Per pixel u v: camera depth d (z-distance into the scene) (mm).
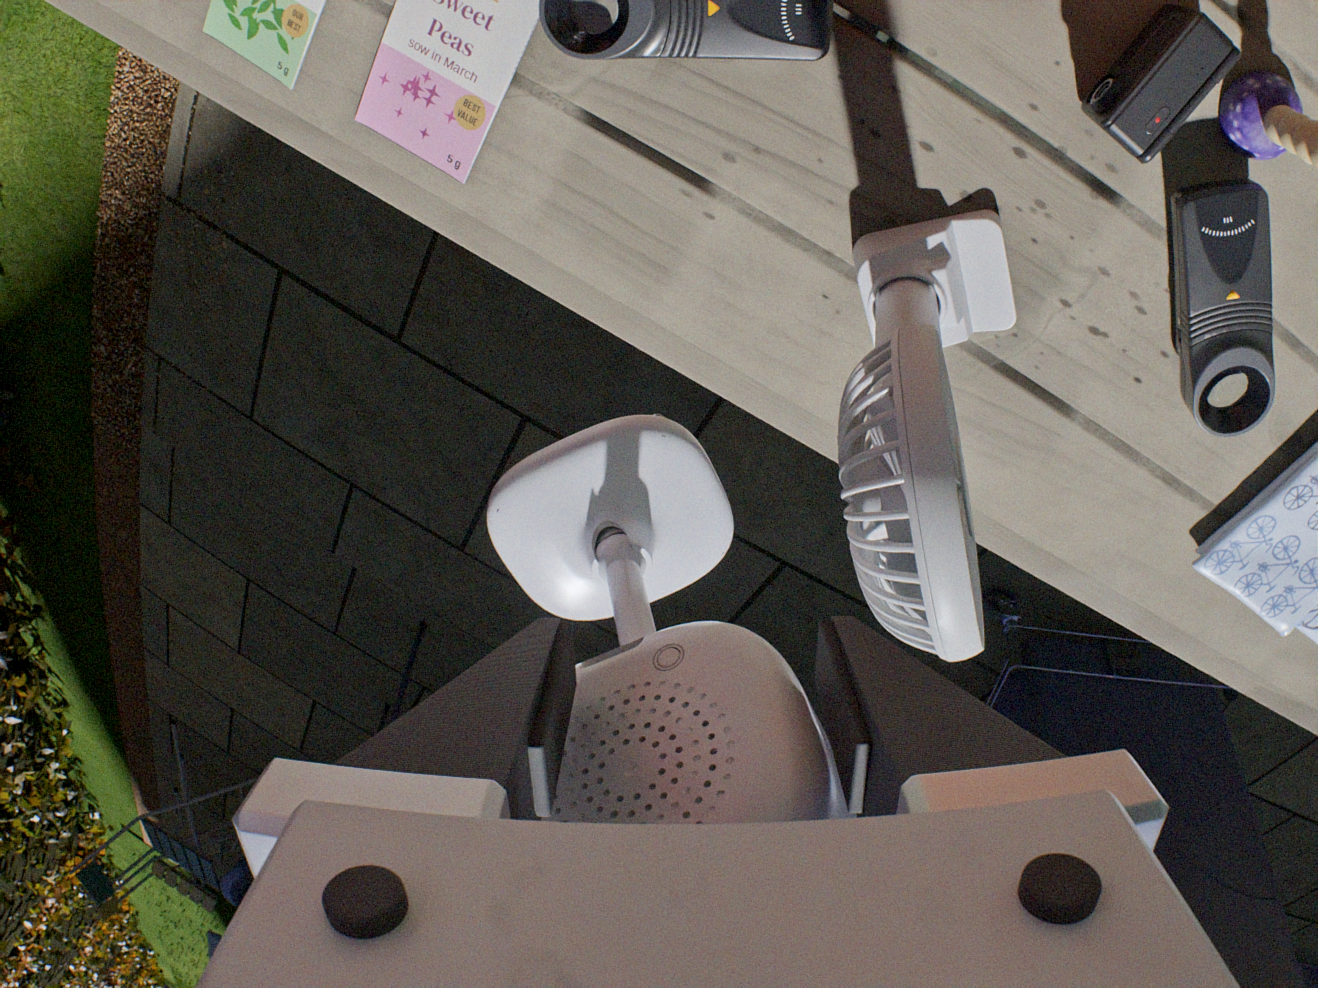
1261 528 396
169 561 2222
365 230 1485
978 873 51
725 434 1532
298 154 1434
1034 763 77
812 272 402
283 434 1804
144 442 1965
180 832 3719
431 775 76
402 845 54
